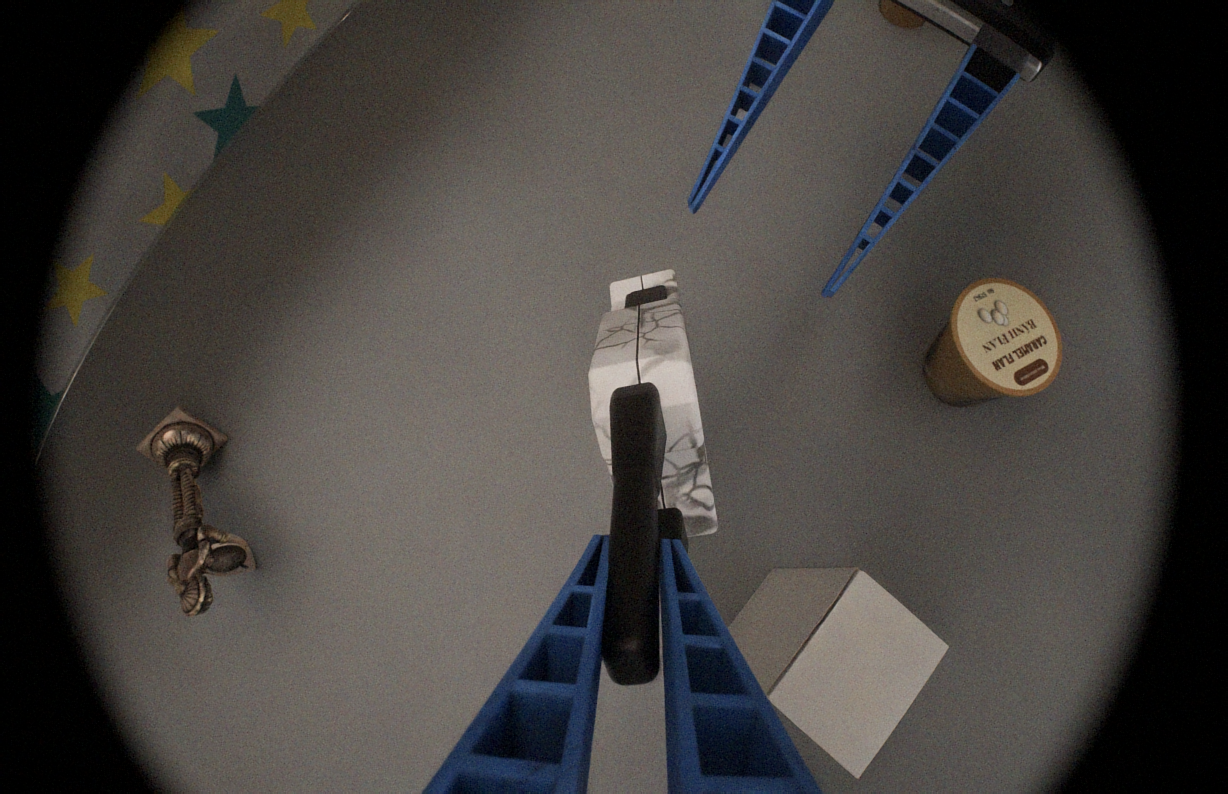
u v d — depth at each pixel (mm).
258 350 380
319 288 390
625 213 380
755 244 363
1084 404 309
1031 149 367
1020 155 366
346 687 307
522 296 369
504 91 427
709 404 335
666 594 79
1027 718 264
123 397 384
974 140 373
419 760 292
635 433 120
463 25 458
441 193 402
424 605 317
